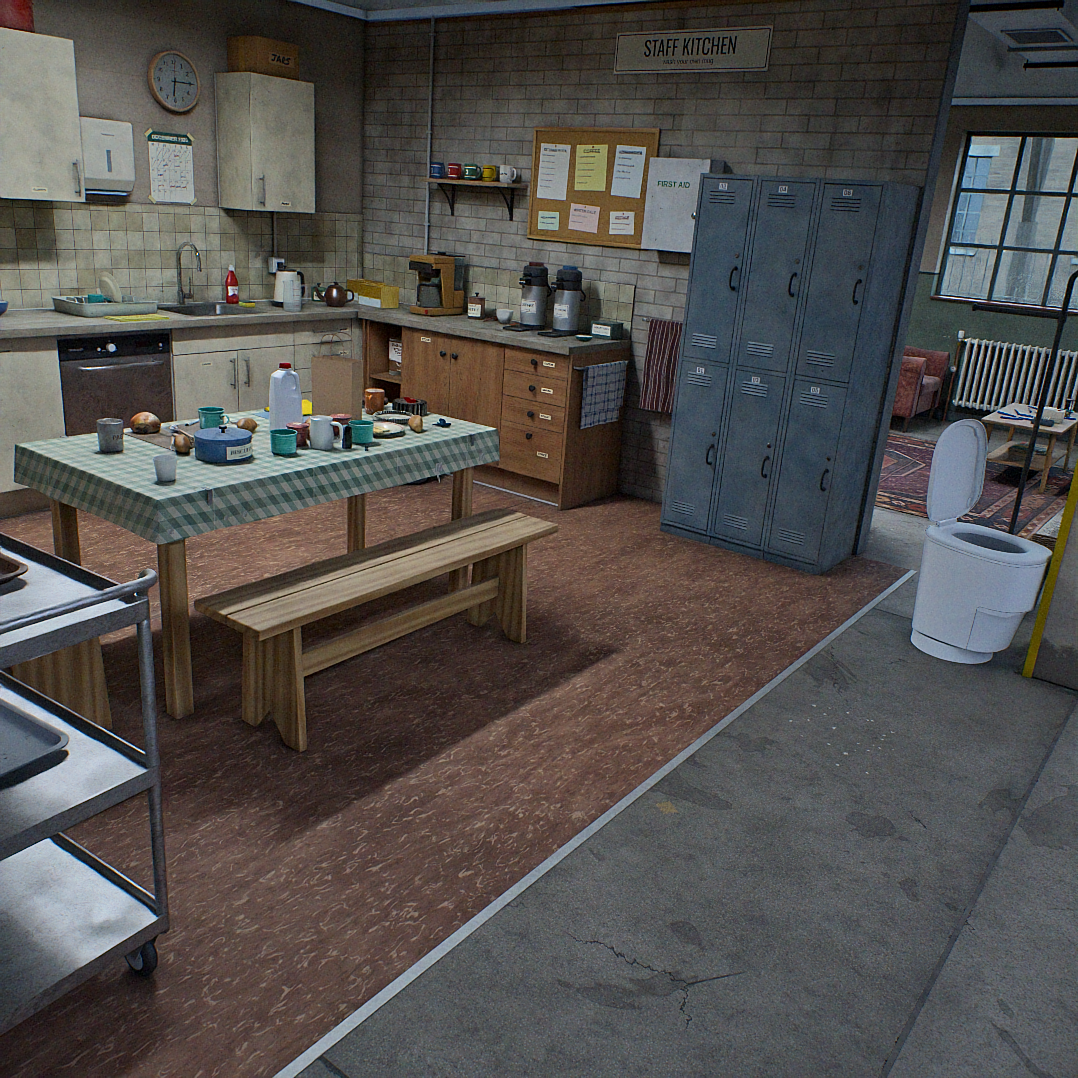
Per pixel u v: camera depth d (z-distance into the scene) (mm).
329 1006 2021
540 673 3518
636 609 4146
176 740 2934
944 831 2765
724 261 4639
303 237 6270
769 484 4752
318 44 6012
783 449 4670
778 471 4706
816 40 4600
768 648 3861
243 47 5404
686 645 3834
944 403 8834
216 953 2138
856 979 2198
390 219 6480
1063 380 8163
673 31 5007
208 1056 1886
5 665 1580
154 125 5312
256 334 5481
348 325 6004
